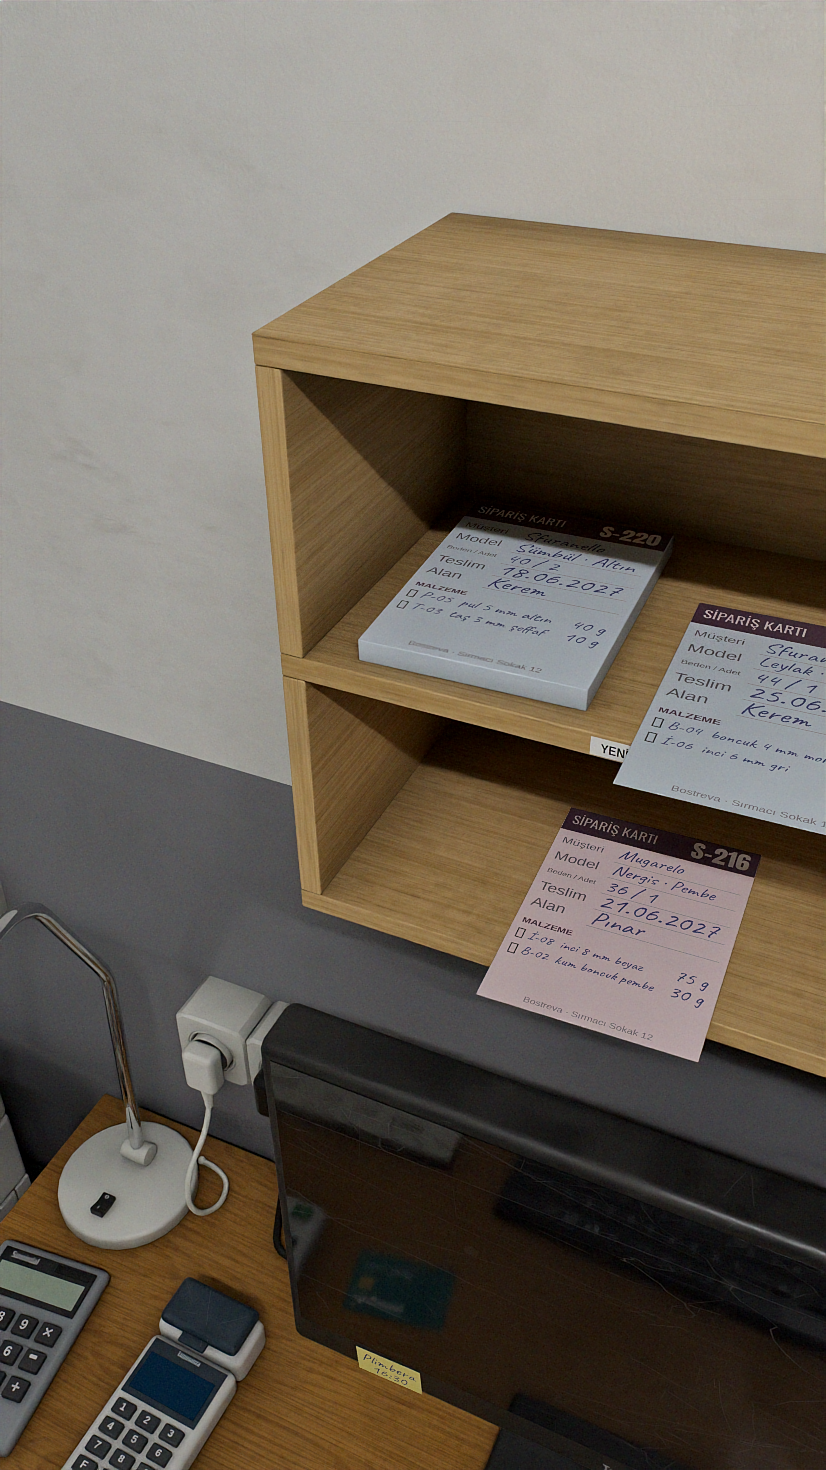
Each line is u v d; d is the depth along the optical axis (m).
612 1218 0.694
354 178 0.639
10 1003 1.253
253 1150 1.209
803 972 0.608
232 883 0.997
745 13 0.528
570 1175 0.689
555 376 0.448
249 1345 1.008
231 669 0.867
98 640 0.908
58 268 0.746
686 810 0.705
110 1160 1.157
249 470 0.768
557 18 0.560
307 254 0.673
